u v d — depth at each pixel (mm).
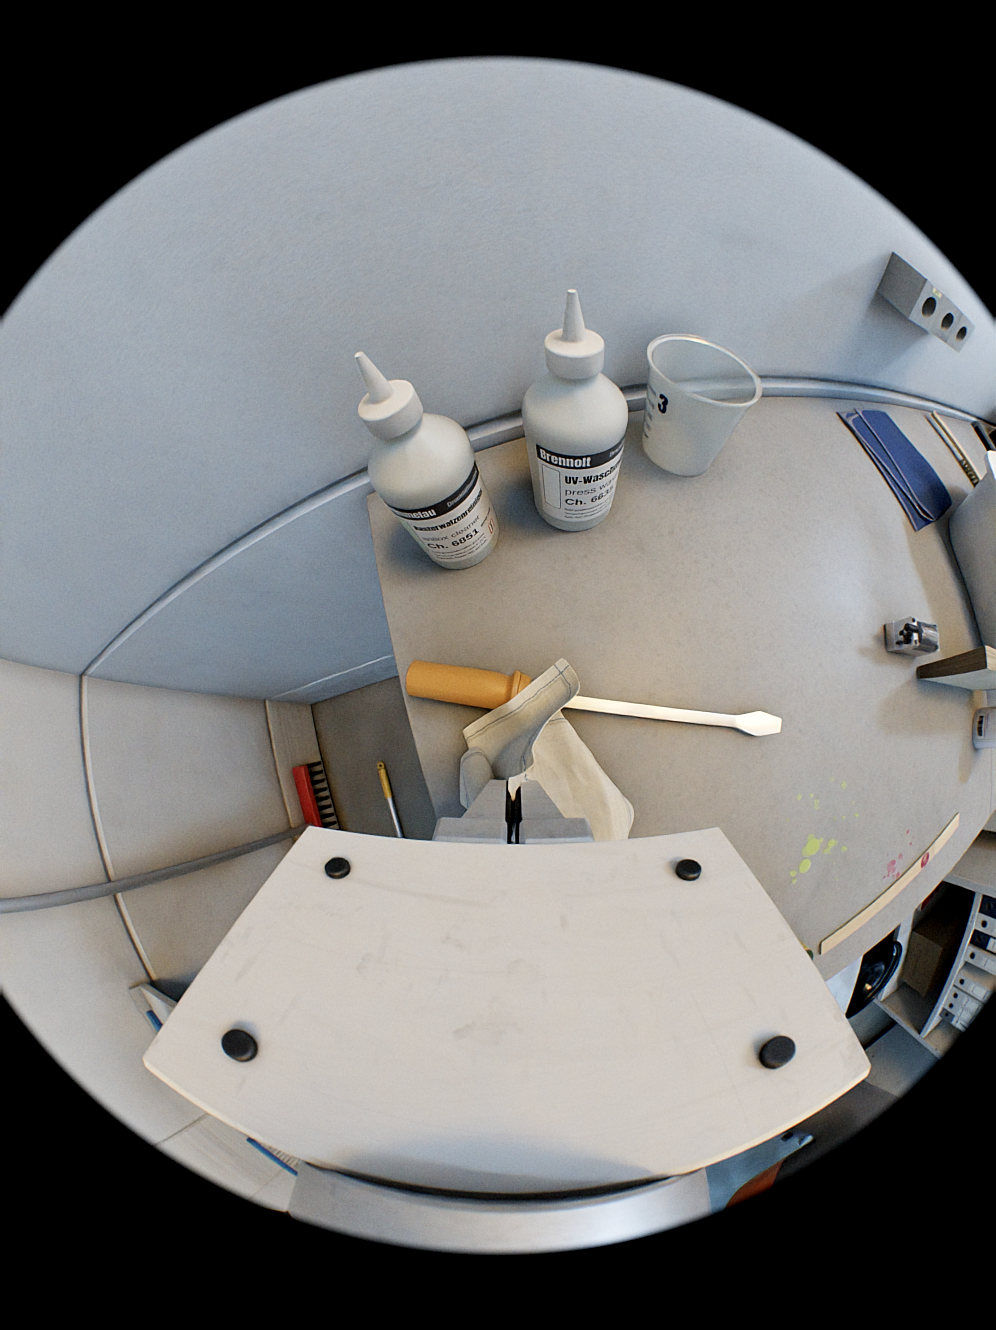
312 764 1082
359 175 59
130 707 527
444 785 287
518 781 132
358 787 1177
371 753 1189
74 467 132
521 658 295
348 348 188
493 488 327
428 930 54
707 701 262
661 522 294
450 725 295
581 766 260
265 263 96
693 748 258
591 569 297
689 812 250
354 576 518
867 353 180
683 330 216
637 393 302
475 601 310
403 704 1199
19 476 83
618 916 56
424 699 303
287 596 501
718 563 279
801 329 185
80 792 337
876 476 254
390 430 167
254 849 720
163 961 330
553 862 73
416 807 1131
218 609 454
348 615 642
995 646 152
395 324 182
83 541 202
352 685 1164
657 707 256
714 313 192
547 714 247
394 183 72
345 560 468
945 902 431
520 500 320
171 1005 224
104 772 412
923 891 154
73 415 95
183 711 685
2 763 168
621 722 272
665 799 255
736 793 244
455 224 113
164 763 581
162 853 479
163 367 123
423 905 61
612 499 282
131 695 538
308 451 271
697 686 266
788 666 253
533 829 93
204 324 114
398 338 194
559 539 307
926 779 190
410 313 176
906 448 236
